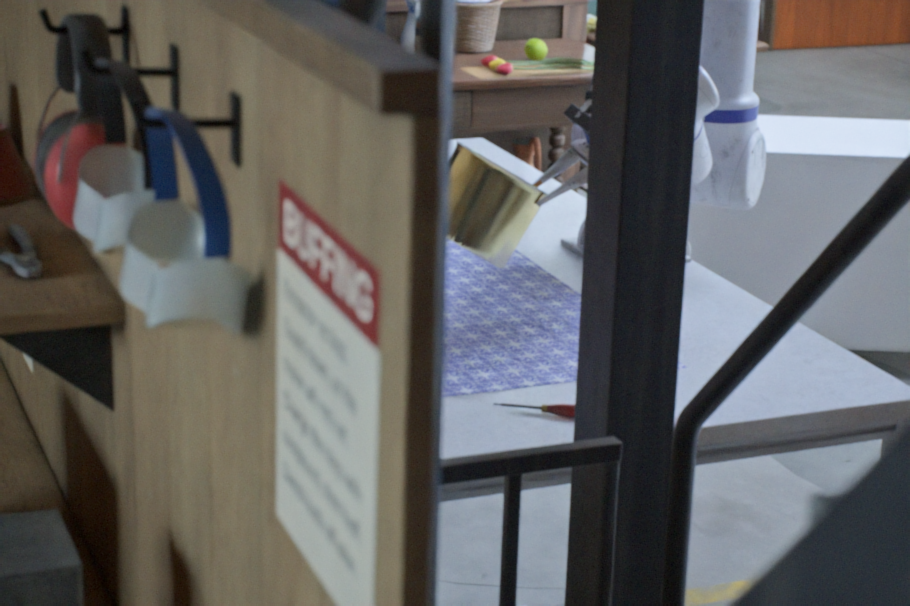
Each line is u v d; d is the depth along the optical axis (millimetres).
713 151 3611
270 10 1185
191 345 1565
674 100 2274
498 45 5970
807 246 5262
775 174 5200
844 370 3205
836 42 10394
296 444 1288
